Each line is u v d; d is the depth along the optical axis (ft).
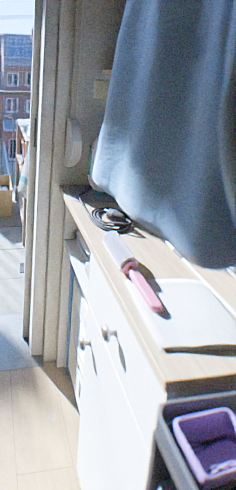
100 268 2.614
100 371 2.640
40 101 4.231
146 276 2.458
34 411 3.949
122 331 2.231
